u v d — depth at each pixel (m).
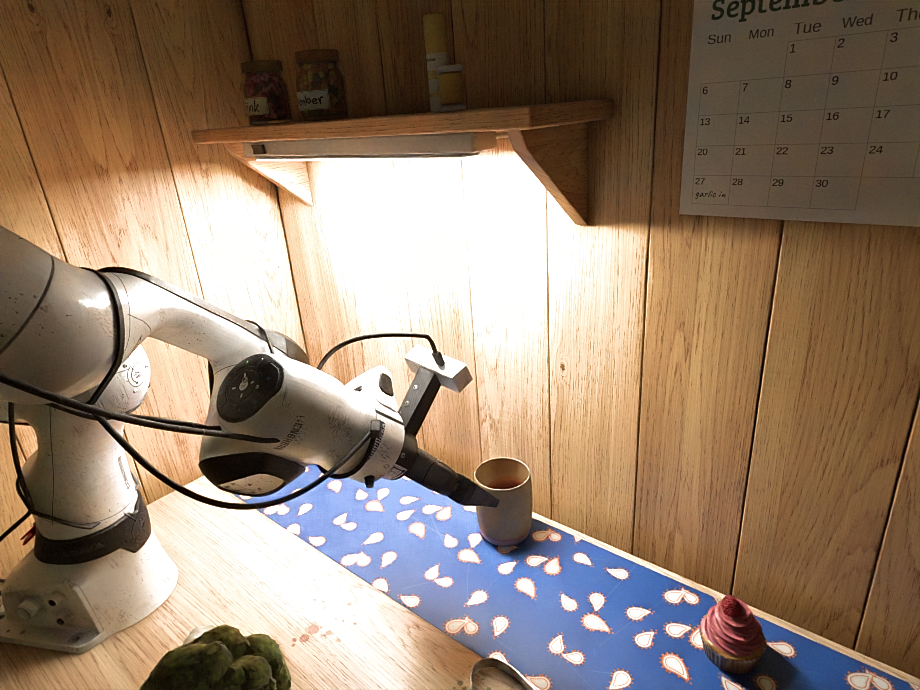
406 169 0.861
